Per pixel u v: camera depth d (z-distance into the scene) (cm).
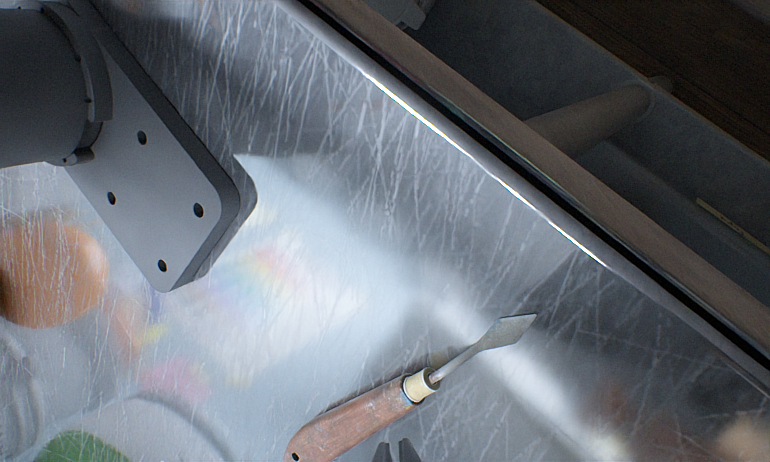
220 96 22.9
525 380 19.4
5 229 34.4
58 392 36.6
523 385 19.5
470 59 81.8
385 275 21.1
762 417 15.9
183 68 23.5
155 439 32.3
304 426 24.2
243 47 21.6
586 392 18.4
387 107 19.2
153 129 23.8
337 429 22.8
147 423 32.2
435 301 20.3
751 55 90.0
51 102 22.8
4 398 41.0
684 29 93.5
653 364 17.0
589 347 17.9
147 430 32.4
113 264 29.7
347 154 20.5
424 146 18.9
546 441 19.6
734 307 17.0
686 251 18.7
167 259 25.7
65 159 26.2
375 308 21.8
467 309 19.8
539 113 79.0
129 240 26.7
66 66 23.2
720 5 90.3
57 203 30.8
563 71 75.9
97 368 33.4
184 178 23.7
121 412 33.3
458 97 19.3
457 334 20.2
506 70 79.6
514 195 17.8
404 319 21.2
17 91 21.6
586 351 18.0
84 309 32.3
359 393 23.4
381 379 22.6
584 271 17.3
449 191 18.9
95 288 31.2
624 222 17.9
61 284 32.9
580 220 17.2
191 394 29.3
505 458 20.6
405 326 21.3
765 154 92.5
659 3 94.3
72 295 32.6
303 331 24.1
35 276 34.1
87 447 36.6
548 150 19.7
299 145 21.5
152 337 29.7
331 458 23.6
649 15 95.5
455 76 21.0
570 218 17.3
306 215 22.3
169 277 25.9
